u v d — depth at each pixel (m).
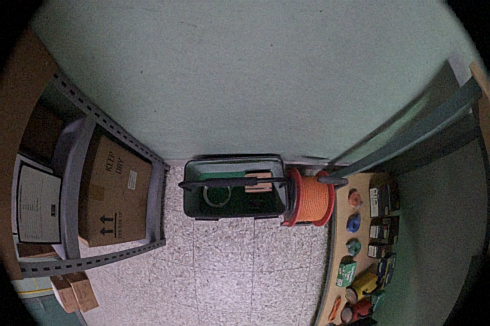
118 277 0.540
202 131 0.437
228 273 0.611
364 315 0.253
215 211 0.692
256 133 0.446
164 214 0.695
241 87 0.265
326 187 0.504
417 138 0.165
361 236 0.502
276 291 0.573
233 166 0.659
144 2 0.067
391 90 0.179
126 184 0.466
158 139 0.479
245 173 0.746
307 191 0.494
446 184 0.172
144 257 0.613
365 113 0.283
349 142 0.453
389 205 0.484
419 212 0.330
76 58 0.085
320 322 0.363
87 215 0.249
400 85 0.153
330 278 0.460
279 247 0.652
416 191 0.377
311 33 0.134
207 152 0.604
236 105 0.321
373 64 0.144
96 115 0.245
